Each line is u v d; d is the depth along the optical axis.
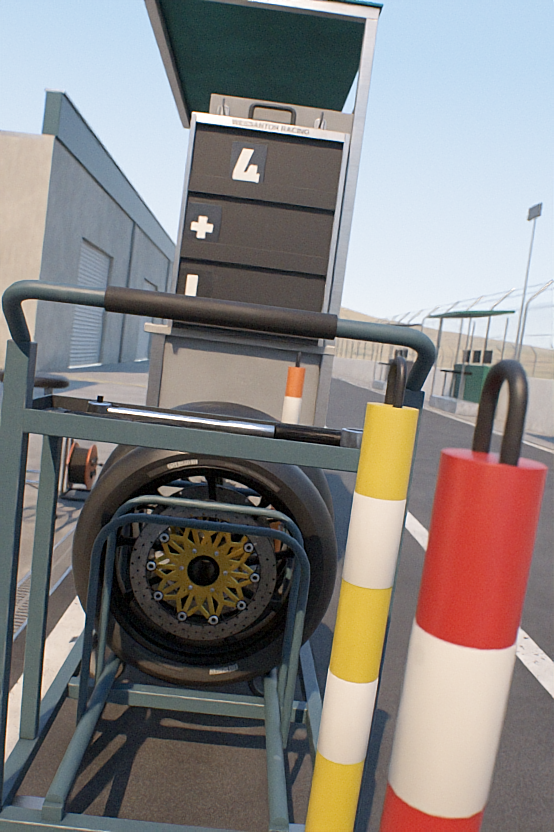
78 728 1.243
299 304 2.280
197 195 2.235
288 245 2.261
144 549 1.466
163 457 1.448
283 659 1.481
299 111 2.251
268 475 1.460
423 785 0.336
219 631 1.497
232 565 1.483
